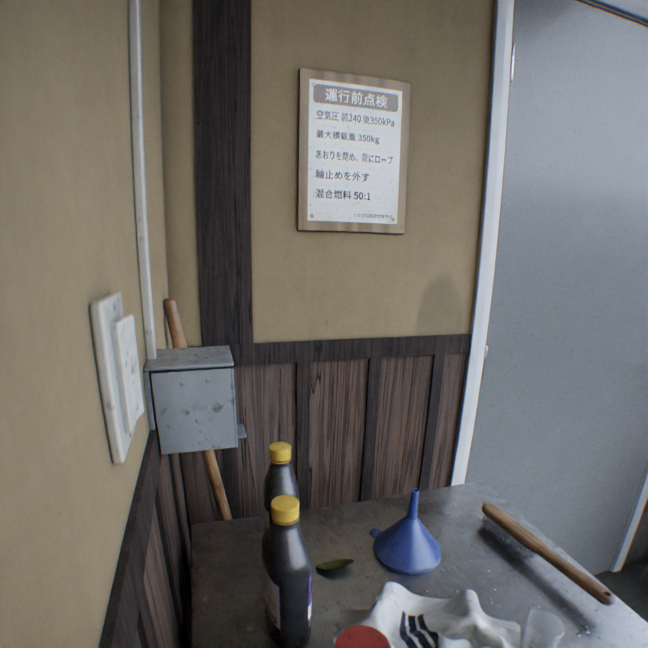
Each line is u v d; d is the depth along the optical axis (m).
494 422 1.167
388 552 0.633
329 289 0.922
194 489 0.979
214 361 0.483
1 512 0.125
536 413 1.204
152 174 0.596
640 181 1.066
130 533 0.297
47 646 0.144
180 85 0.724
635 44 0.937
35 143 0.166
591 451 1.333
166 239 0.803
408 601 0.550
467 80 0.858
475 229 0.971
